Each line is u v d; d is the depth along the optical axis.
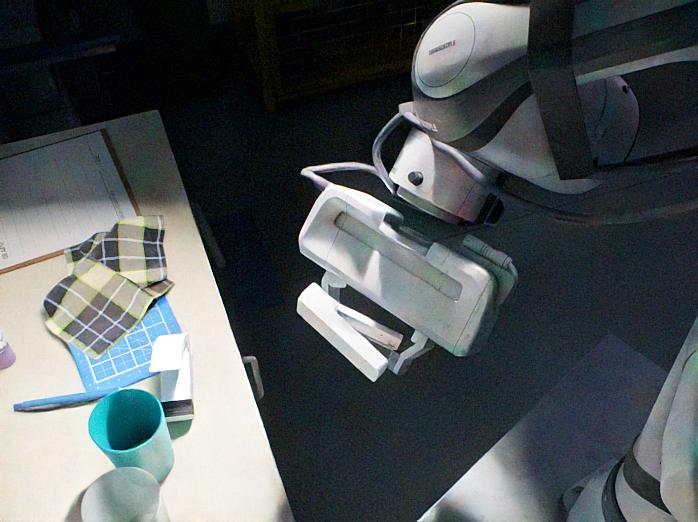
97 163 1.129
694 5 0.391
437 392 1.969
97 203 1.082
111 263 1.005
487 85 0.468
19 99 1.819
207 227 1.845
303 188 2.392
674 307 2.117
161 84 2.613
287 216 2.325
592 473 0.886
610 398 0.954
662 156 0.556
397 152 2.482
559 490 0.885
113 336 0.951
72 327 0.960
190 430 0.882
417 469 1.848
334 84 2.617
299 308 0.697
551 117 0.483
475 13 0.477
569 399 0.953
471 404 1.949
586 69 0.438
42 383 0.919
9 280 1.010
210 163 2.460
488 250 0.633
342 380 1.993
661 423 0.655
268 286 1.931
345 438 1.897
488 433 1.901
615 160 0.552
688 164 0.496
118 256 1.004
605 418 0.938
